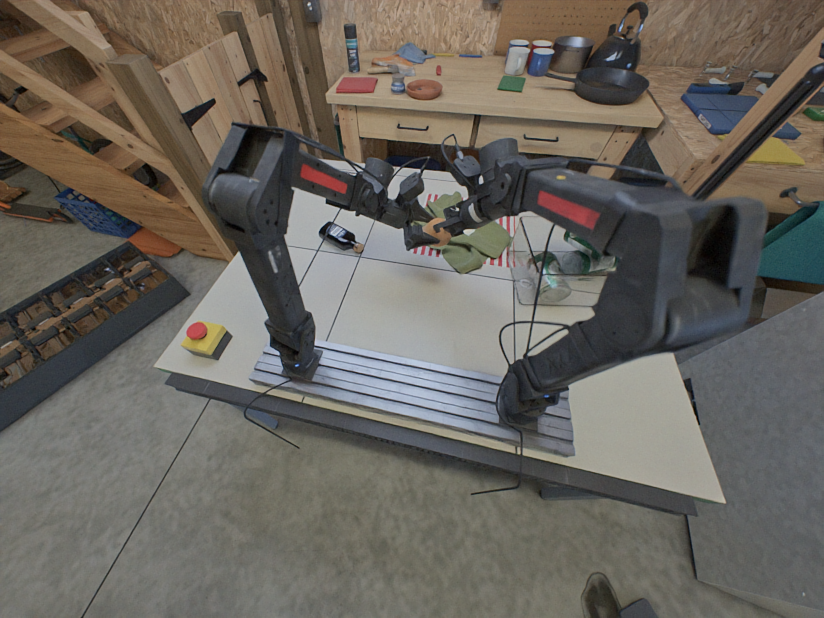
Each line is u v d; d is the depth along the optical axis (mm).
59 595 971
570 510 1072
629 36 1166
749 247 215
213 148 1267
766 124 499
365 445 1214
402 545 1025
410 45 1457
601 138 1160
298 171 378
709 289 230
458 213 573
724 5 1189
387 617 924
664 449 555
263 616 931
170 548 1035
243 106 1393
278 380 610
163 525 1073
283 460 1188
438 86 1203
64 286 1579
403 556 1008
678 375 637
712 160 868
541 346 685
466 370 613
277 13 1503
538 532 1037
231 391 643
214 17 1620
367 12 1457
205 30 1680
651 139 1128
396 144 1958
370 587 965
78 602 960
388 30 1494
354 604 942
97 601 960
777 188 911
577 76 1173
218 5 1573
